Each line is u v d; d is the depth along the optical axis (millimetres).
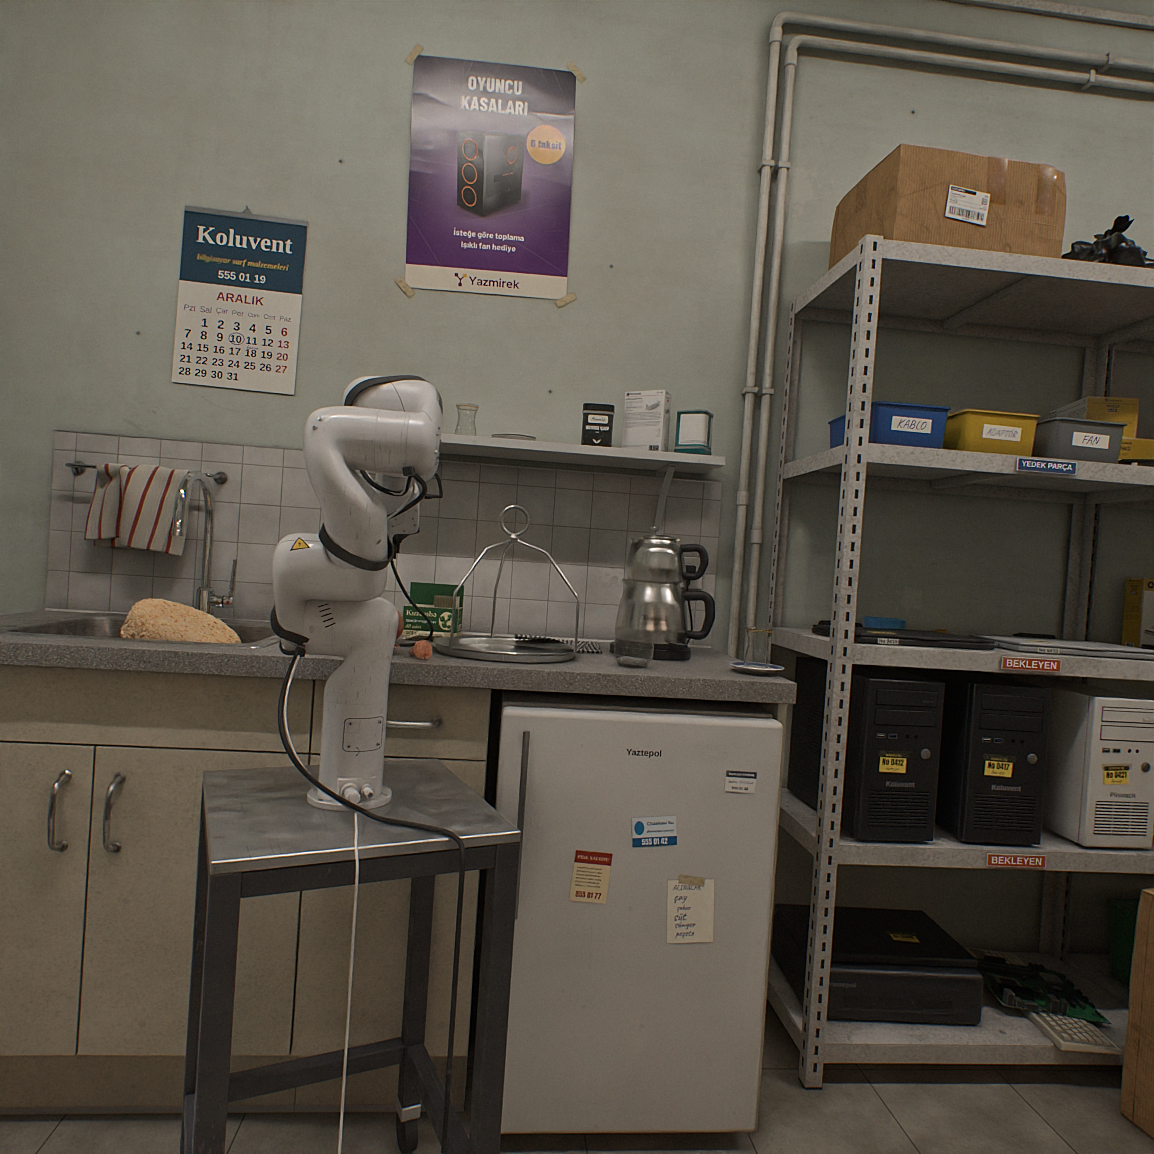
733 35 2109
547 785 1461
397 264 2036
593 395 2095
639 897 1483
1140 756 1805
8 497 1957
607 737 1470
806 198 2140
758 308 2095
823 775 1727
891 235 1764
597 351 2093
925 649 1729
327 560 1092
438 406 1122
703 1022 1502
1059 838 1871
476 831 1104
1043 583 2235
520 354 2073
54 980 1440
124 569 1979
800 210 2139
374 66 2019
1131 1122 1690
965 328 2172
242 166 1993
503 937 1113
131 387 1979
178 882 1457
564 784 1464
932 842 1778
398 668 1448
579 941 1474
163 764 1450
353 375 2032
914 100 2163
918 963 1850
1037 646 1821
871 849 1726
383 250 2032
